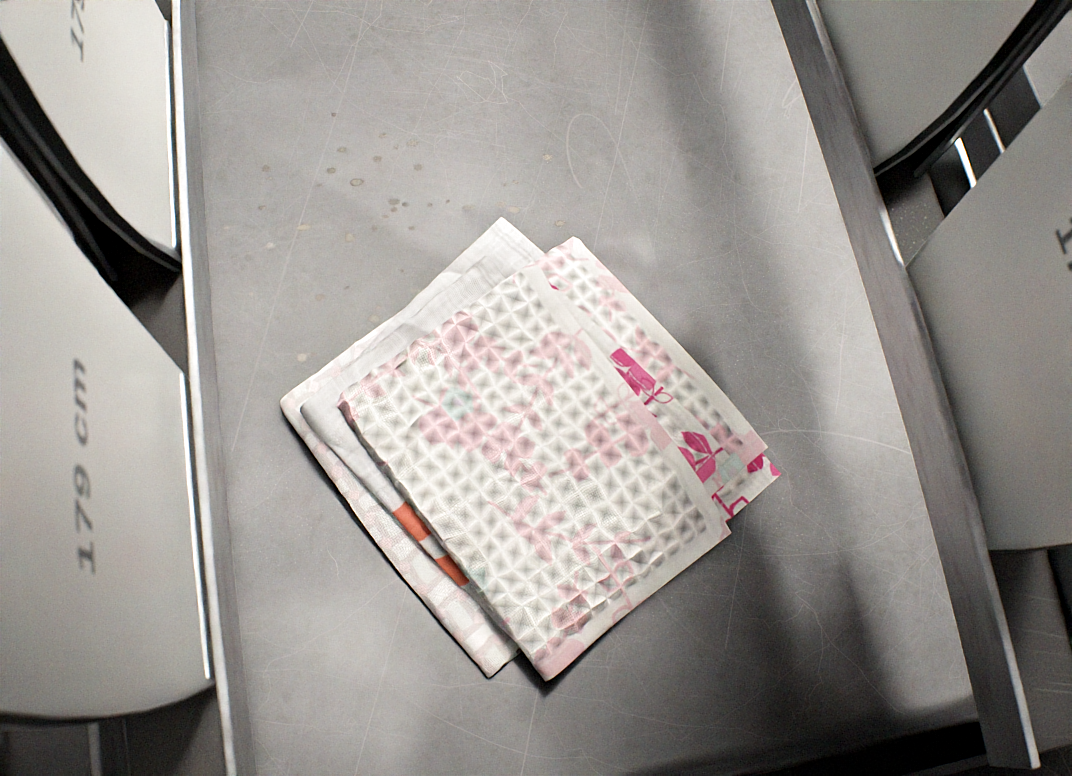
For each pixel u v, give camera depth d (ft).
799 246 1.526
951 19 0.894
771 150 1.584
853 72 1.086
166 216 1.000
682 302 1.485
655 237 1.520
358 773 1.244
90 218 0.903
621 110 1.597
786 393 1.443
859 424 1.431
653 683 1.297
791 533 1.372
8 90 0.669
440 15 1.650
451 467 1.319
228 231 1.497
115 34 0.917
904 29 0.978
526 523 1.302
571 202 1.535
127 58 0.947
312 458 1.383
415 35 1.633
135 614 0.746
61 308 0.686
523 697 1.285
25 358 0.602
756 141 1.588
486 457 1.327
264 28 1.629
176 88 1.042
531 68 1.619
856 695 1.299
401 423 1.332
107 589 0.696
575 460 1.331
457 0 1.662
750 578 1.349
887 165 1.064
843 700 1.297
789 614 1.334
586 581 1.291
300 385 1.381
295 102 1.580
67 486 0.648
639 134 1.583
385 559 1.340
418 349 1.362
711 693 1.295
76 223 0.868
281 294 1.465
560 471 1.326
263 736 1.255
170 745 0.897
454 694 1.283
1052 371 0.827
